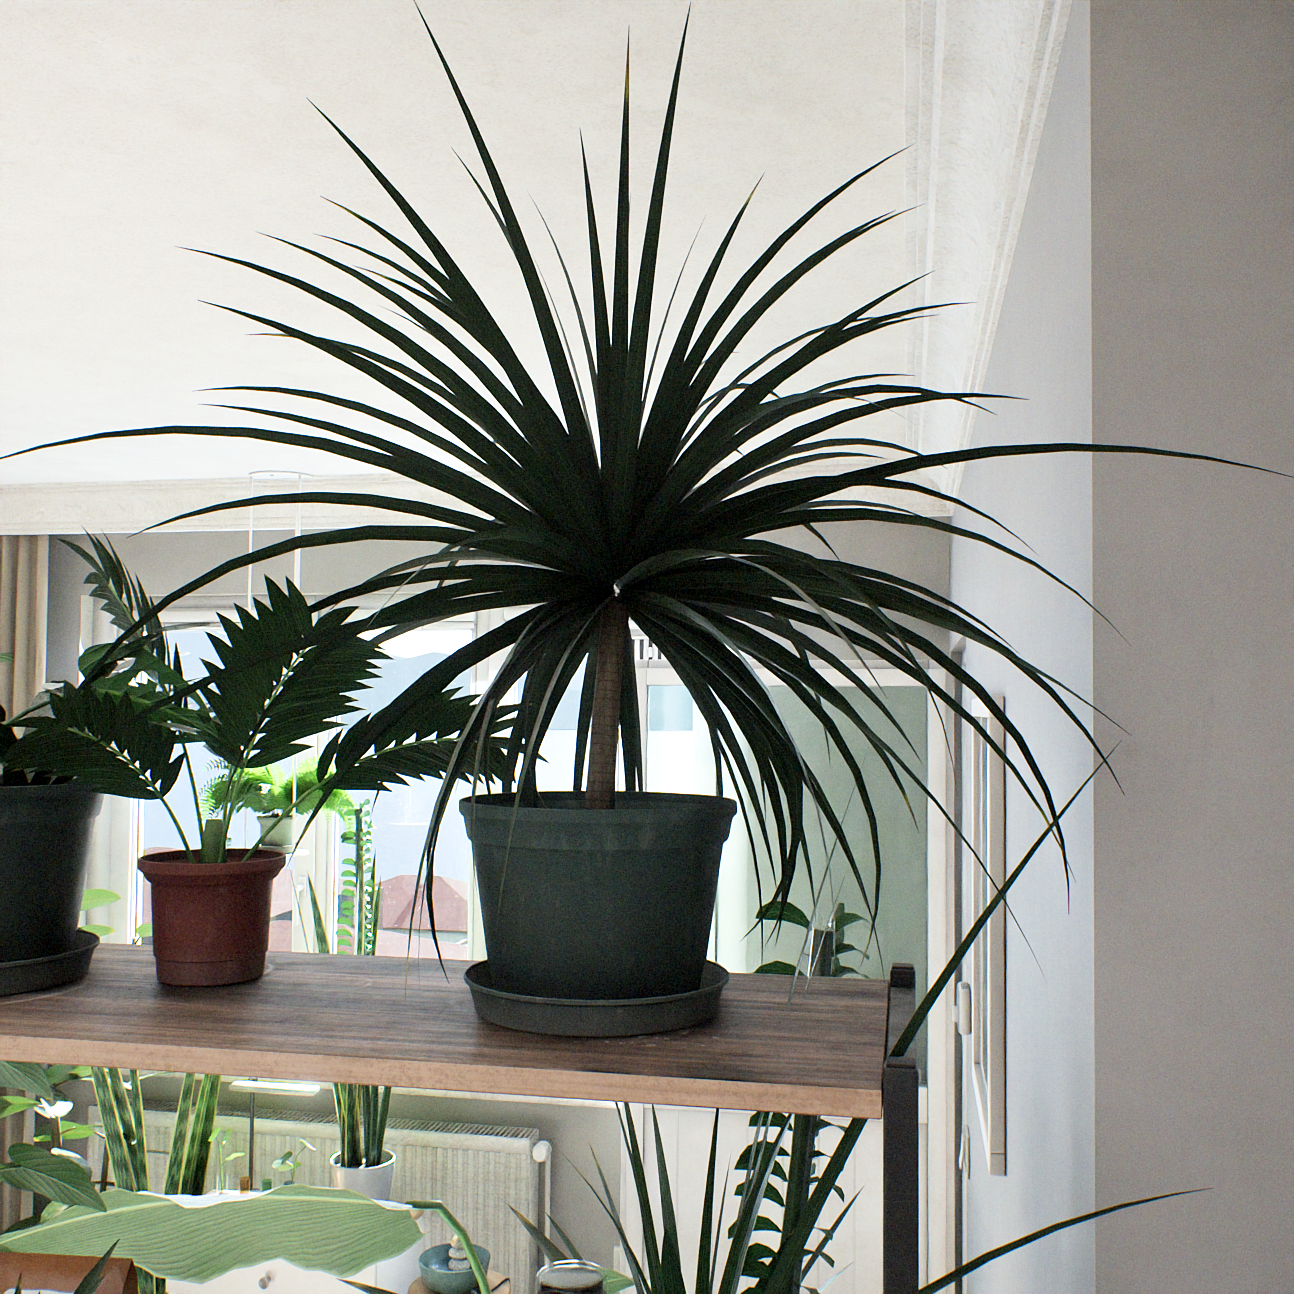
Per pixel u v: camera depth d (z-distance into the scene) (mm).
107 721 948
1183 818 860
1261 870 849
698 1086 765
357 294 2133
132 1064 836
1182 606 865
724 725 1110
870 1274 3633
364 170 1639
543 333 900
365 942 3689
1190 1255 849
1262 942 848
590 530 929
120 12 1269
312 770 3780
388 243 1897
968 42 1231
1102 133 885
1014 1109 1510
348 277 2048
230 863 993
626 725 1063
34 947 989
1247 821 852
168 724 967
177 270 2022
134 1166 3689
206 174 1655
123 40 1323
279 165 1626
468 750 854
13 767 933
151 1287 3673
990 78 1266
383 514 3870
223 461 3603
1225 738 856
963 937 3676
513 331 2336
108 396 2853
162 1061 832
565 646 983
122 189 1705
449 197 1724
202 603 4436
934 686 851
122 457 3556
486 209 1764
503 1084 788
